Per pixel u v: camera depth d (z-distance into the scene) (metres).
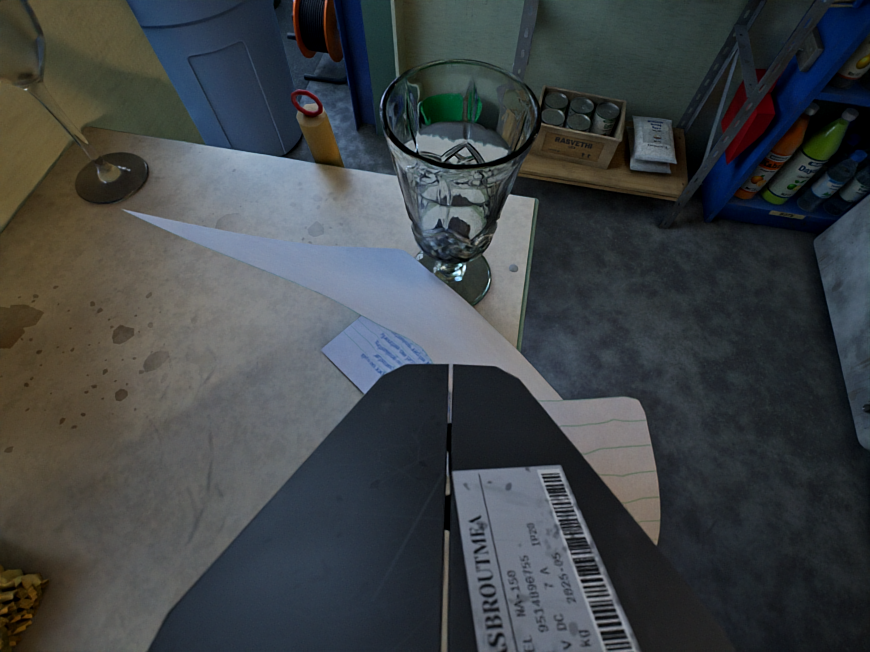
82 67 0.402
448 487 0.281
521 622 0.055
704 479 1.184
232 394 0.303
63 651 0.238
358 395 0.305
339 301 0.118
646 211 1.589
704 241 1.538
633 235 1.539
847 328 1.298
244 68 1.325
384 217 0.374
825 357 1.355
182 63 1.238
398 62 1.446
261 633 0.054
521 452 0.081
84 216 0.365
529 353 1.330
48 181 0.380
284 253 0.196
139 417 0.294
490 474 0.075
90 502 0.270
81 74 0.402
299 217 0.371
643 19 1.297
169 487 0.275
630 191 1.443
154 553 0.259
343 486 0.073
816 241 1.482
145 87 0.474
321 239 0.362
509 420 0.088
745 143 1.313
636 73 1.435
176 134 0.531
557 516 0.068
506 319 0.335
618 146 1.508
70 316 0.325
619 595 0.058
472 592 0.058
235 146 1.517
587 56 1.417
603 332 1.369
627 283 1.451
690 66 1.387
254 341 0.321
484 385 0.098
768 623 1.043
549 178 1.457
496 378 0.101
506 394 0.095
